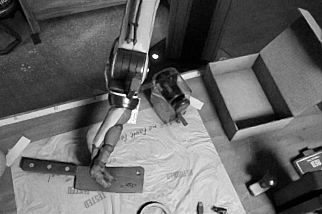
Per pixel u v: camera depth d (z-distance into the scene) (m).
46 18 1.935
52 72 1.863
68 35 2.009
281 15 2.193
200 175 0.724
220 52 1.683
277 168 0.743
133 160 0.734
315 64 0.697
